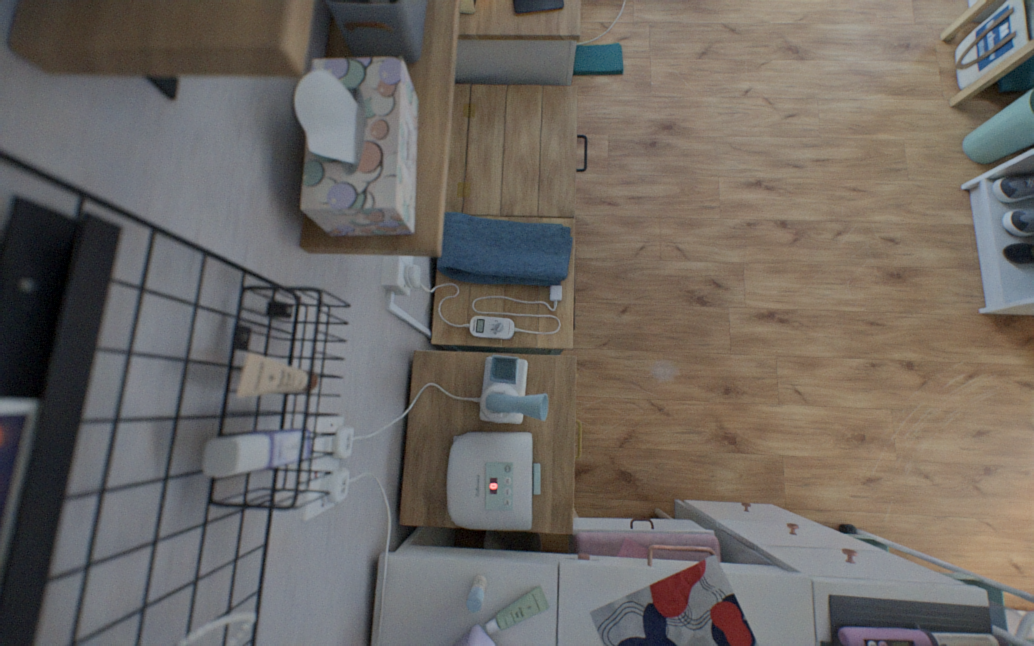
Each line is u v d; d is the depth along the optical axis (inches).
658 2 74.01
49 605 10.50
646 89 71.24
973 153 66.27
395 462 37.60
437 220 20.84
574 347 64.31
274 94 18.62
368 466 31.24
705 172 68.36
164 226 13.36
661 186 68.22
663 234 66.85
